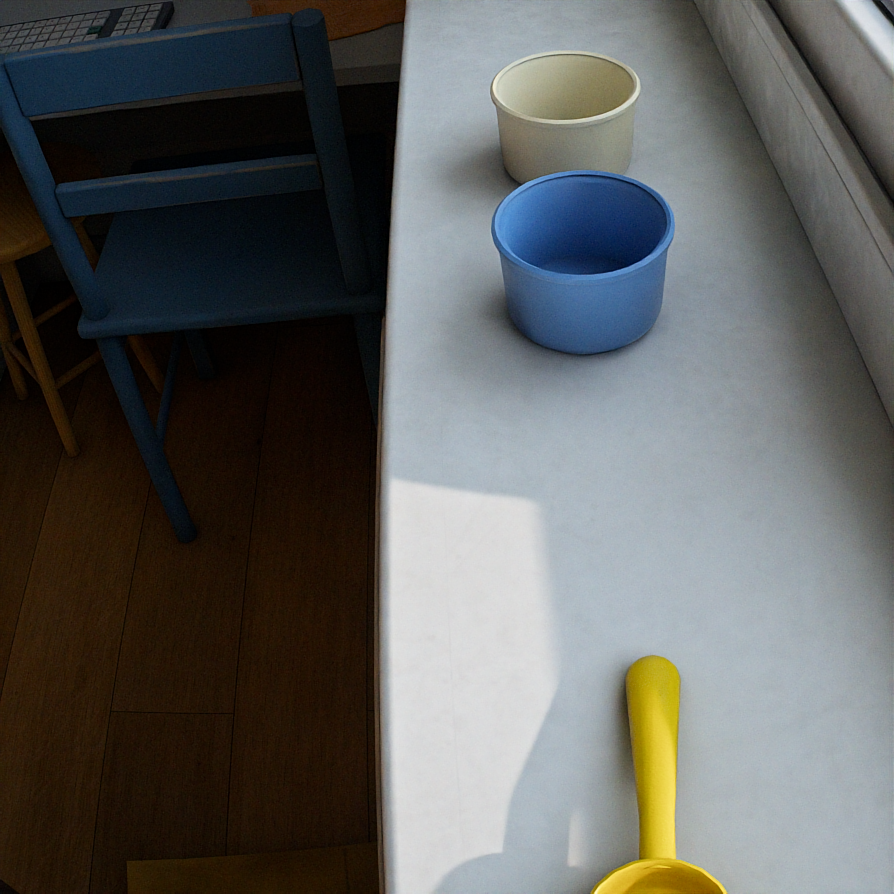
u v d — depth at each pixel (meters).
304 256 1.350
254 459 1.637
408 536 0.341
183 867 1.046
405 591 0.323
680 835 0.255
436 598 0.321
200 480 1.595
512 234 0.426
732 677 0.297
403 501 0.354
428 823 0.257
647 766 0.260
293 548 1.495
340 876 1.052
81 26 1.242
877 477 0.360
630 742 0.279
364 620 1.396
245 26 1.006
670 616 0.316
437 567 0.331
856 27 0.416
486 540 0.341
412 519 0.347
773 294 0.443
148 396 1.746
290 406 1.737
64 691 1.253
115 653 1.316
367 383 1.381
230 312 1.262
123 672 1.292
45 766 1.151
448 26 0.654
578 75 0.529
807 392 0.396
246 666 1.320
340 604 1.416
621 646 0.307
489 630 0.312
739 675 0.298
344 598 1.425
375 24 1.245
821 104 0.444
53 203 1.105
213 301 1.275
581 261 0.454
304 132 1.904
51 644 1.315
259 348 1.854
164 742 1.208
